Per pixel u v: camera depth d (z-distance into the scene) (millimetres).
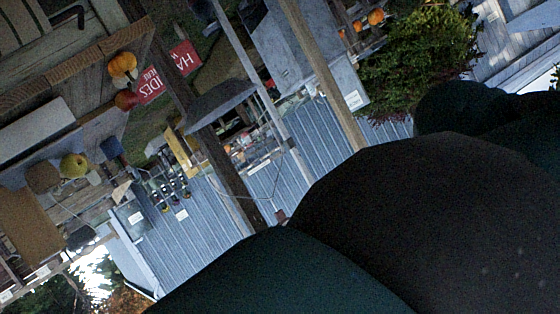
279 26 4369
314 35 4461
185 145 8299
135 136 8187
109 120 1882
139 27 1299
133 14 2751
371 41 7555
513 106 83
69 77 1271
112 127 2029
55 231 1680
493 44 16548
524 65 16976
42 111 1302
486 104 86
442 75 11406
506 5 12979
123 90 1681
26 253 1662
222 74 5761
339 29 6570
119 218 13134
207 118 2730
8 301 12595
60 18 1194
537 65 17359
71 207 4185
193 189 13602
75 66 1269
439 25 11212
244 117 6982
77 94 1438
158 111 7269
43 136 1308
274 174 14174
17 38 1167
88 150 2294
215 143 2937
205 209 13739
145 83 4255
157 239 13464
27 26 1166
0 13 1152
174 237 13555
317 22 4457
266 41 4661
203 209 13720
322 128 14431
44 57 1299
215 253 13927
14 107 1240
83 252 12967
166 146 10357
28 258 1665
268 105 3110
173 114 8318
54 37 1301
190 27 4477
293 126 14193
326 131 14472
